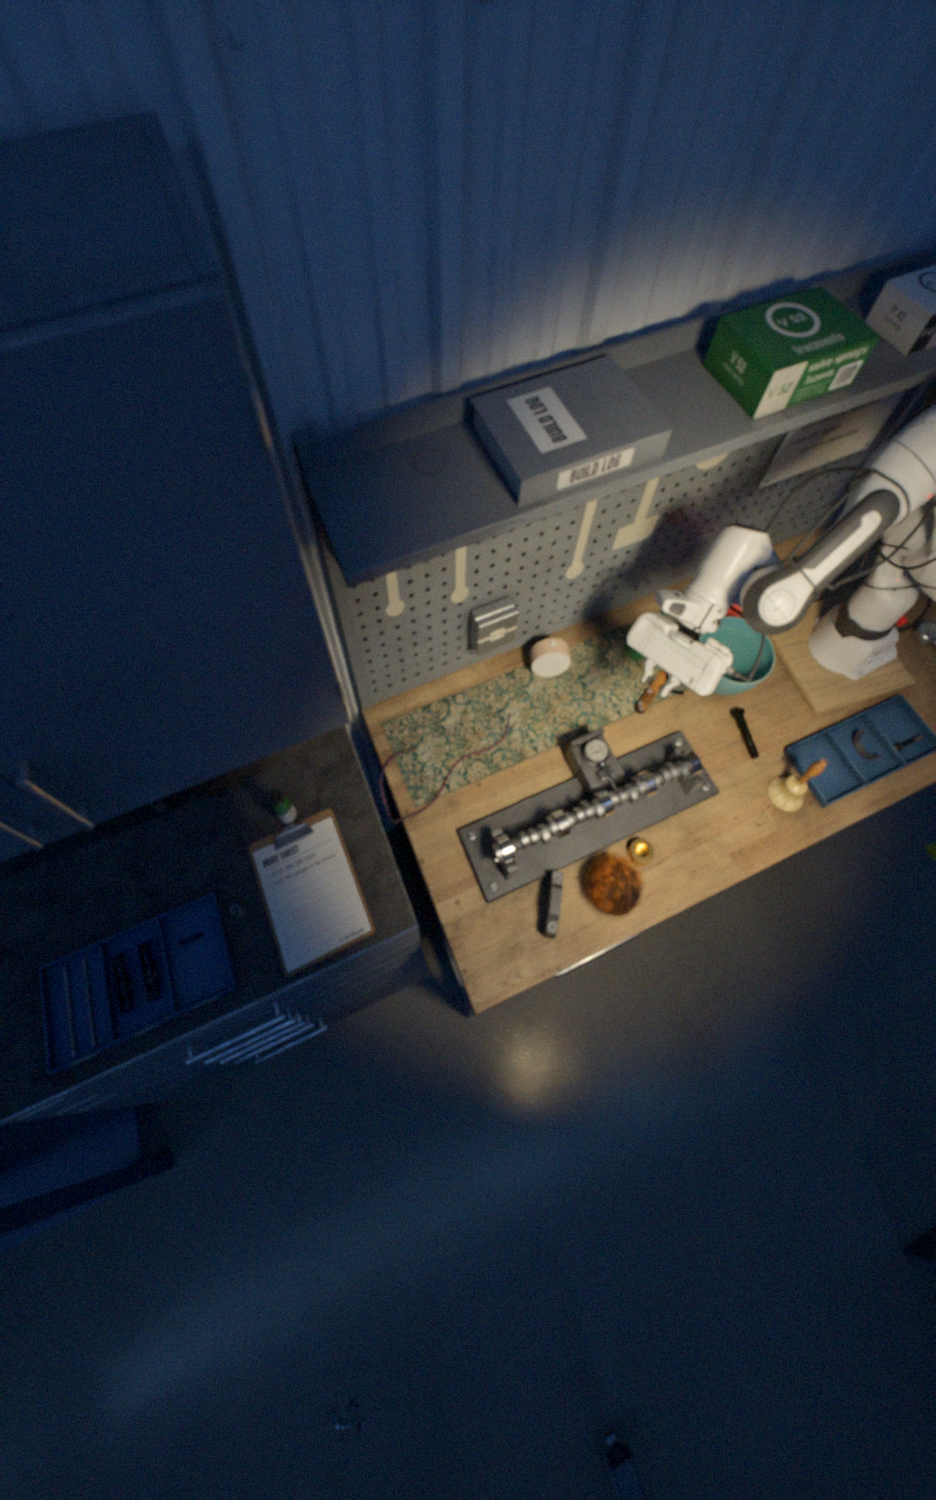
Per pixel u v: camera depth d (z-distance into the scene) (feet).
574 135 2.295
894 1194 5.793
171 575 1.924
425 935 6.897
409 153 2.145
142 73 1.737
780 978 6.650
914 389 4.334
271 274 2.265
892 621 4.325
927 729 4.563
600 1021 6.484
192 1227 5.748
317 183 2.095
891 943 6.796
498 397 2.805
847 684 4.755
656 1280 5.535
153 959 3.911
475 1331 5.396
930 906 6.969
